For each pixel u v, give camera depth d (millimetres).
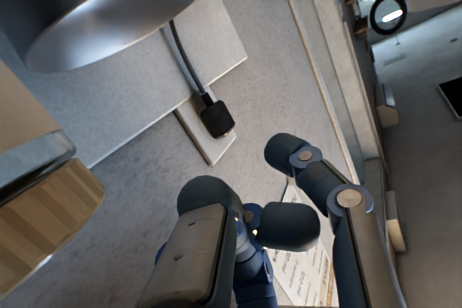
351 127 2261
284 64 674
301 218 102
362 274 82
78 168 86
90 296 199
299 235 101
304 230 101
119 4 191
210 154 338
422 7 269
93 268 204
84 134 206
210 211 81
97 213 215
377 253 86
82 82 213
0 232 60
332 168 118
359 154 2389
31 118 72
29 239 64
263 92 533
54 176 75
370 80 3336
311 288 543
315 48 1980
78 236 200
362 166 2452
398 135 3264
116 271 219
